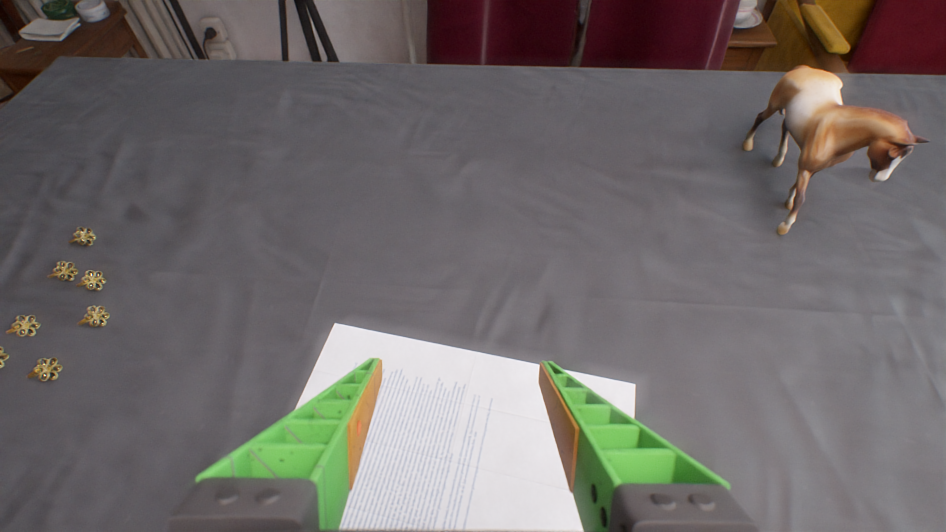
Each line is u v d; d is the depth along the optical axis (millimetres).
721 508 102
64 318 502
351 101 717
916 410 417
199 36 2009
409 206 583
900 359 445
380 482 395
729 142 635
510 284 509
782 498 379
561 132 658
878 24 1445
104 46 1505
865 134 434
